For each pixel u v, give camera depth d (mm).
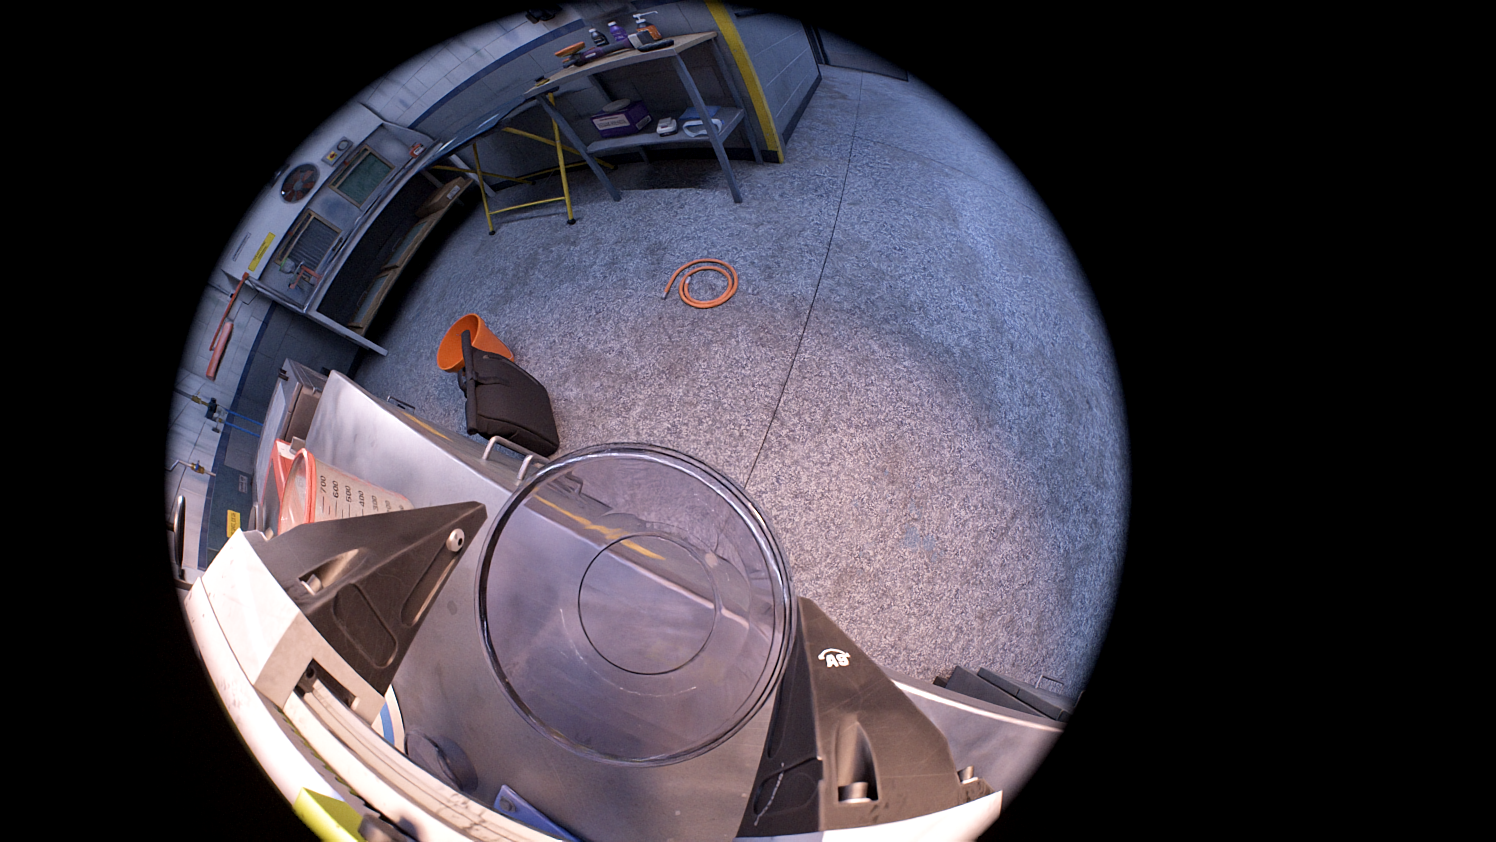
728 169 1156
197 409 743
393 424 340
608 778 181
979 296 869
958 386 884
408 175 1583
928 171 1001
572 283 1573
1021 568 684
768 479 1077
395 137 1423
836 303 1099
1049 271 672
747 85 875
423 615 81
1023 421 754
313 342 1973
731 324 1229
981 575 753
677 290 1345
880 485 946
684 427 1210
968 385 868
